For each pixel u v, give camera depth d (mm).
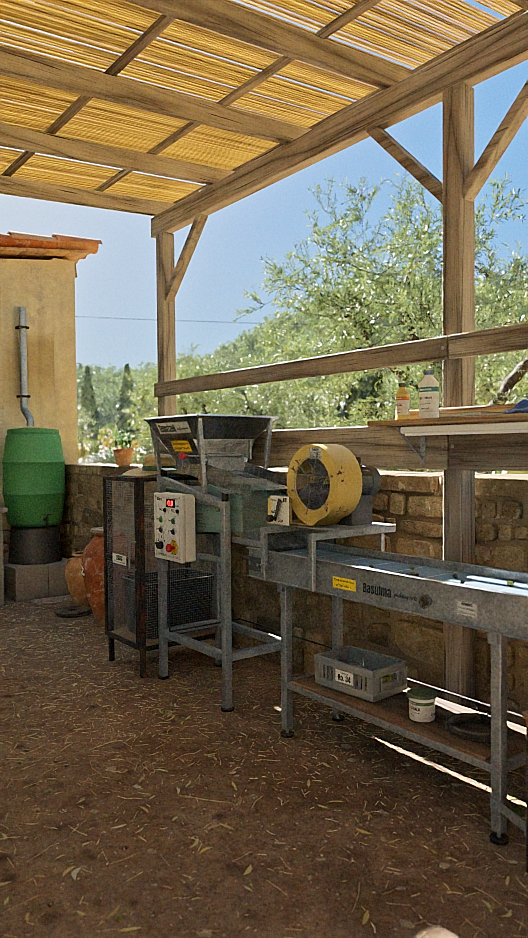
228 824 2233
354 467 2820
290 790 2451
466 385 2719
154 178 4224
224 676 3187
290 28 2627
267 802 2370
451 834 2163
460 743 2249
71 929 1749
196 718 3120
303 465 3026
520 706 2699
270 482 3349
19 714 3181
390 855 2054
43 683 3604
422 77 2822
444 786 2462
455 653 2749
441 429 2497
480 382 14746
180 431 3410
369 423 2759
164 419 3481
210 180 3999
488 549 2797
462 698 2735
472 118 2714
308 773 2578
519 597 2029
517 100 2498
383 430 2989
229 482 3232
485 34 2592
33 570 5637
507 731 2287
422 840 2132
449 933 1723
